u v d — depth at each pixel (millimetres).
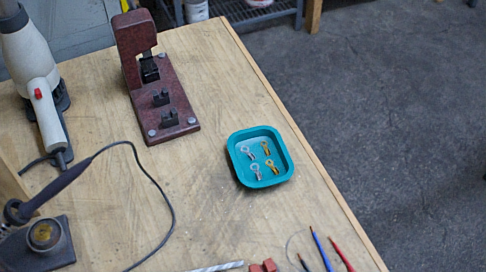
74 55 917
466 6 2519
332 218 642
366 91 2060
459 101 2022
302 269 594
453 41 2303
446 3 2532
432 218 1639
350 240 619
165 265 598
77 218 643
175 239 623
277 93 2053
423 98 2033
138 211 651
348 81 2102
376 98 2033
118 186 679
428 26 2382
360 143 1870
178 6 1947
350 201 1696
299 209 652
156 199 664
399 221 1636
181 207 656
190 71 836
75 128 752
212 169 698
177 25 2020
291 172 669
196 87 809
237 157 705
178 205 658
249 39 2296
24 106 787
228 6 2483
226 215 647
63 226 620
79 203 659
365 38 2305
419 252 1553
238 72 833
